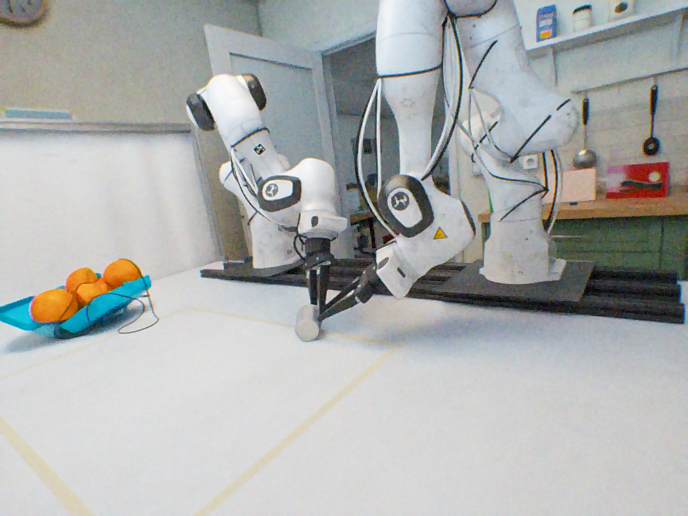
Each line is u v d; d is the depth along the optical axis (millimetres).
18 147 1263
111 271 1103
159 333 961
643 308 688
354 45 2630
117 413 617
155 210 1623
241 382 663
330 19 2610
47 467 508
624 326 682
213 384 669
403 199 653
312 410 556
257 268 1396
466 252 2510
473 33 729
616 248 1542
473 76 780
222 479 446
